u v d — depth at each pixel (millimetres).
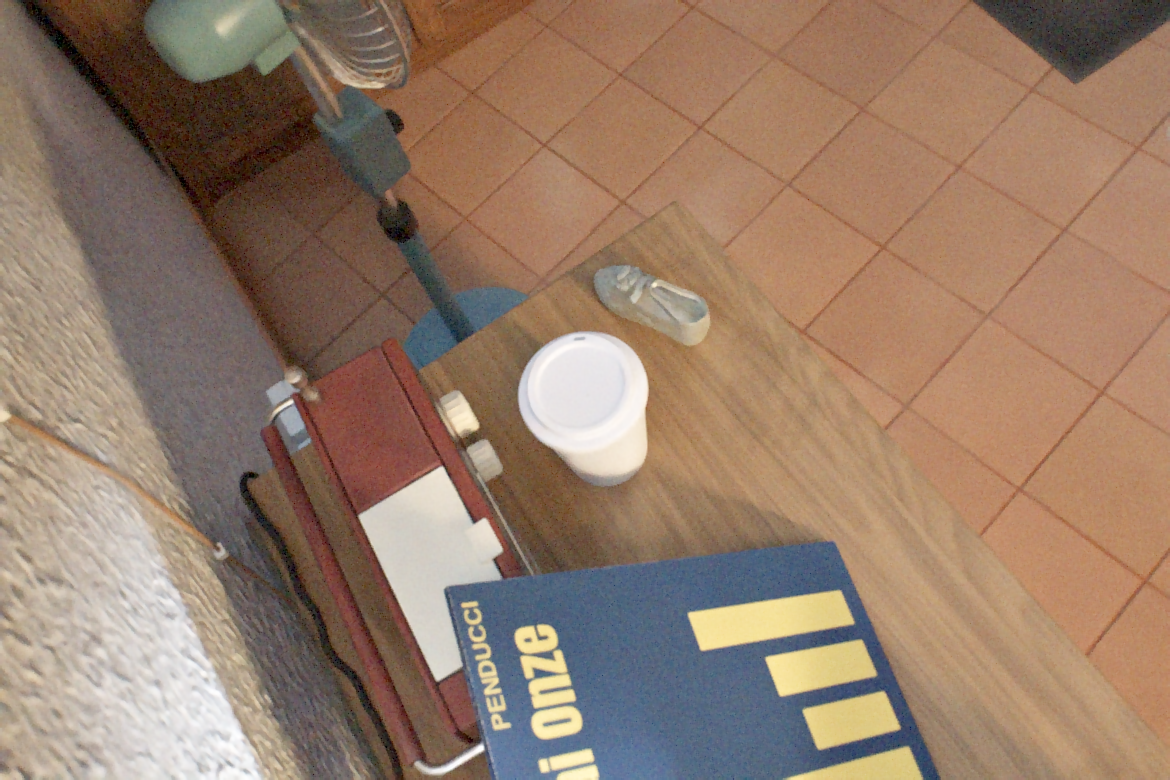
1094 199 1795
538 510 880
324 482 923
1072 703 755
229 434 1110
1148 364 1660
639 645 694
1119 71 1894
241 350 1525
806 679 739
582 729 643
